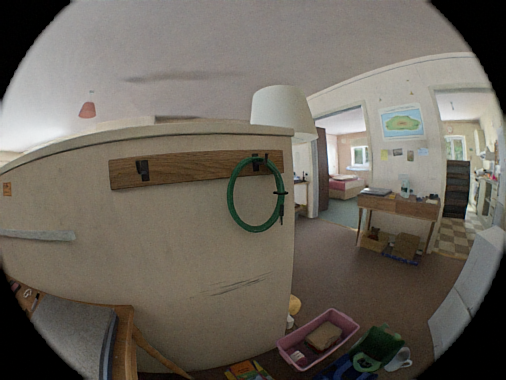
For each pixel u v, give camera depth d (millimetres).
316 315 802
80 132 2255
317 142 3104
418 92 880
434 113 782
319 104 2409
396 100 1204
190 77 1727
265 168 407
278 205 411
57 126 1418
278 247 472
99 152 247
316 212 2973
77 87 908
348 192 3958
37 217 143
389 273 979
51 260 157
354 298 859
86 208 238
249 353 494
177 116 3201
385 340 275
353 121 4016
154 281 317
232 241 404
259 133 404
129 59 975
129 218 291
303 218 3011
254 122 732
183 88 1999
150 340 290
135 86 1558
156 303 316
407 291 651
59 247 184
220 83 2029
